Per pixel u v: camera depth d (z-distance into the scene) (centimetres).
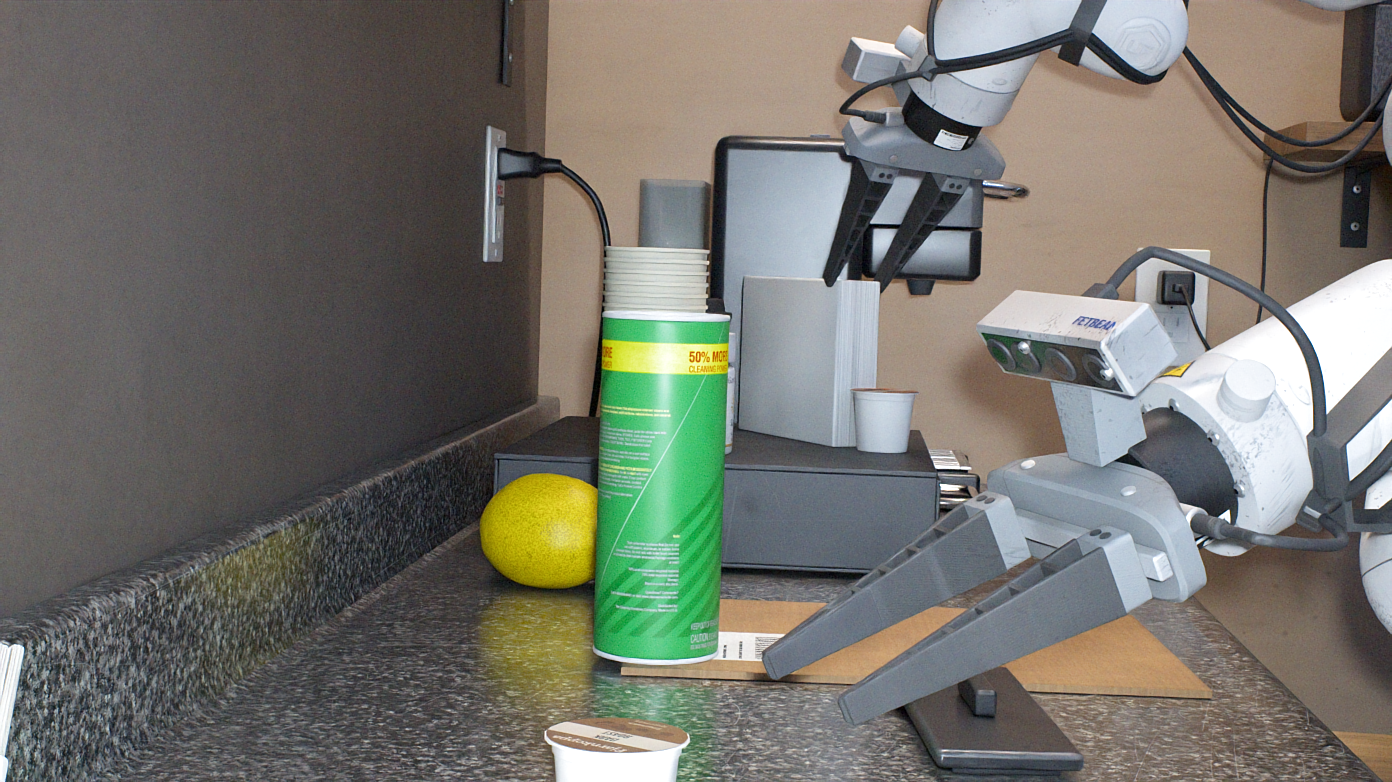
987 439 191.6
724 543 131.2
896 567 75.1
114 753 77.7
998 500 76.7
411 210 136.2
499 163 164.2
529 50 181.9
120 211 82.4
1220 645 110.8
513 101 174.6
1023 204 189.7
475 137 157.9
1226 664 105.6
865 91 130.1
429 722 87.1
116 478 83.1
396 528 125.5
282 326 106.5
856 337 144.7
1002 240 190.1
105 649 76.5
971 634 68.1
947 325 191.1
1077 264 189.7
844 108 132.3
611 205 193.0
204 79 92.3
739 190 167.7
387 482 122.6
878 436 141.5
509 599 118.7
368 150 123.6
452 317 151.7
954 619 68.8
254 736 83.6
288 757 80.4
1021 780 80.7
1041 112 188.9
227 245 96.6
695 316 98.1
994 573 76.7
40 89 73.9
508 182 173.7
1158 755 85.6
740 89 191.2
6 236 71.4
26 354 73.6
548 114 192.9
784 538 130.9
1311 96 186.8
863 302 144.7
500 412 172.0
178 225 89.5
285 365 107.3
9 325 72.0
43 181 74.5
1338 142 169.4
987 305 190.7
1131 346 68.9
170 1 87.3
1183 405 74.2
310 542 105.4
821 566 130.8
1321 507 73.3
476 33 156.7
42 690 70.6
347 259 119.6
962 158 136.3
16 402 72.8
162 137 87.0
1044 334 72.0
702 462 99.0
